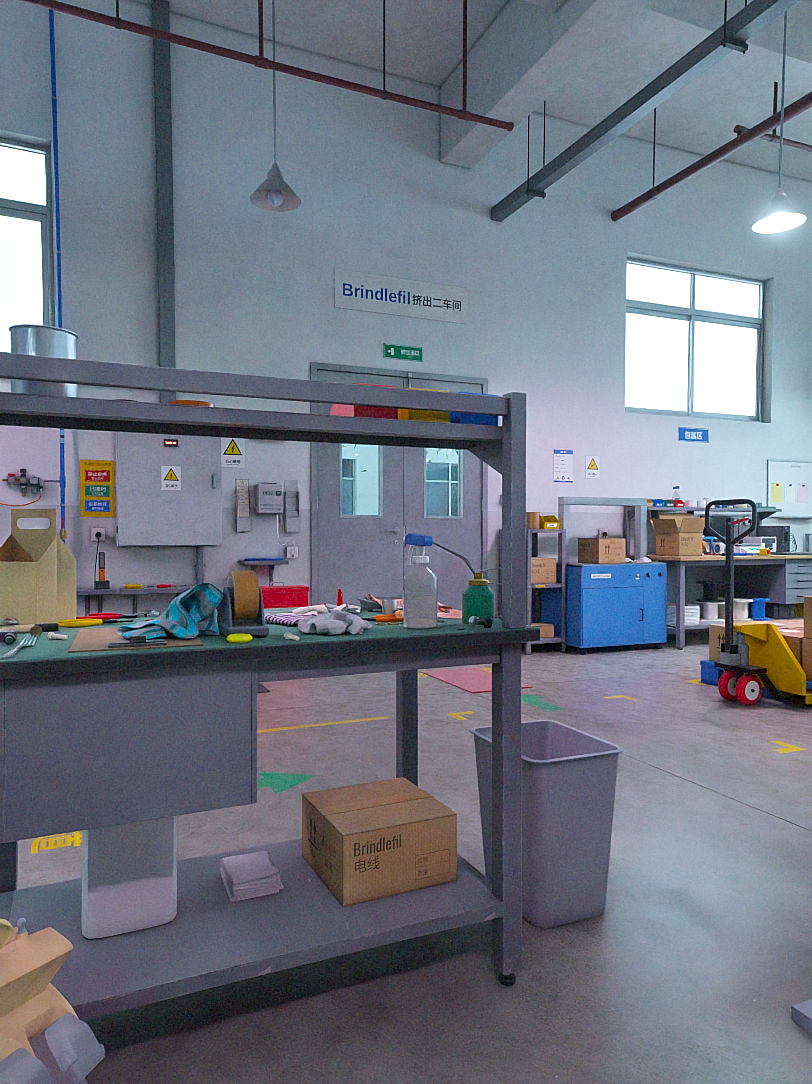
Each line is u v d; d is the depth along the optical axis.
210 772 1.409
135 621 1.787
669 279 7.480
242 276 5.645
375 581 6.118
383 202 6.091
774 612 7.196
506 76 5.332
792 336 7.965
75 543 5.215
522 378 6.649
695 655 6.175
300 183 5.813
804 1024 1.563
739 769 3.221
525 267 6.640
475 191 6.426
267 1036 1.525
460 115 4.773
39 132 5.096
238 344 5.641
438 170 6.283
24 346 1.340
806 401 8.067
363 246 6.028
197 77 5.498
